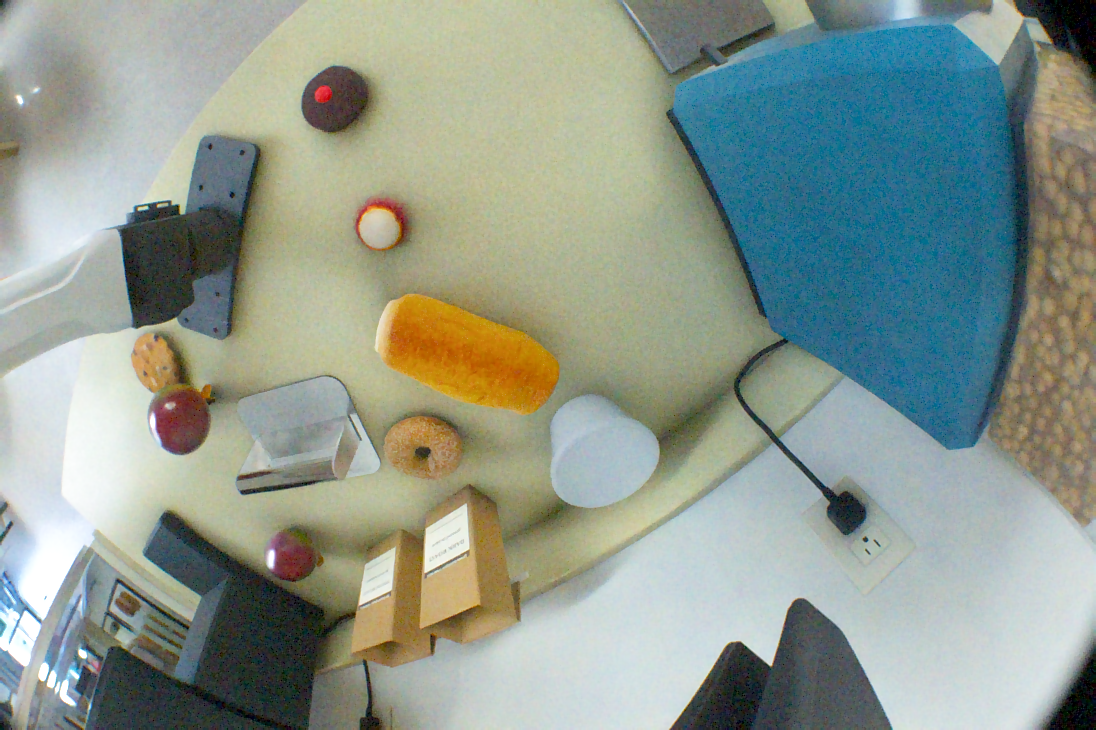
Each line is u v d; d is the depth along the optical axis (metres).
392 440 0.378
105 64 0.500
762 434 0.377
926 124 0.080
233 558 0.463
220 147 0.231
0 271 0.590
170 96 0.707
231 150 0.236
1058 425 0.057
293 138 0.254
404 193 0.297
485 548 0.376
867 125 0.115
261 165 0.257
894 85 0.083
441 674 0.409
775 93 0.158
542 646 0.373
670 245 0.357
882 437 0.284
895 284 0.164
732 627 0.269
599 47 0.261
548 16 0.242
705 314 0.400
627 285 0.370
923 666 0.114
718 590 0.307
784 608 0.249
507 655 0.387
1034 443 0.080
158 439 0.257
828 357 0.297
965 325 0.117
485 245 0.330
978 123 0.053
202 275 0.246
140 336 0.285
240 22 0.666
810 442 0.348
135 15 0.451
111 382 0.301
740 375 0.437
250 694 0.309
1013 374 0.094
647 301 0.381
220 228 0.251
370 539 0.474
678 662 0.274
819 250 0.224
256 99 0.228
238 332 0.319
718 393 0.456
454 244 0.325
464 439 0.420
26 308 0.073
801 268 0.261
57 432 1.080
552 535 0.471
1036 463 0.078
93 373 0.288
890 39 0.071
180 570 0.428
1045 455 0.069
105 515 0.386
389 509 0.452
